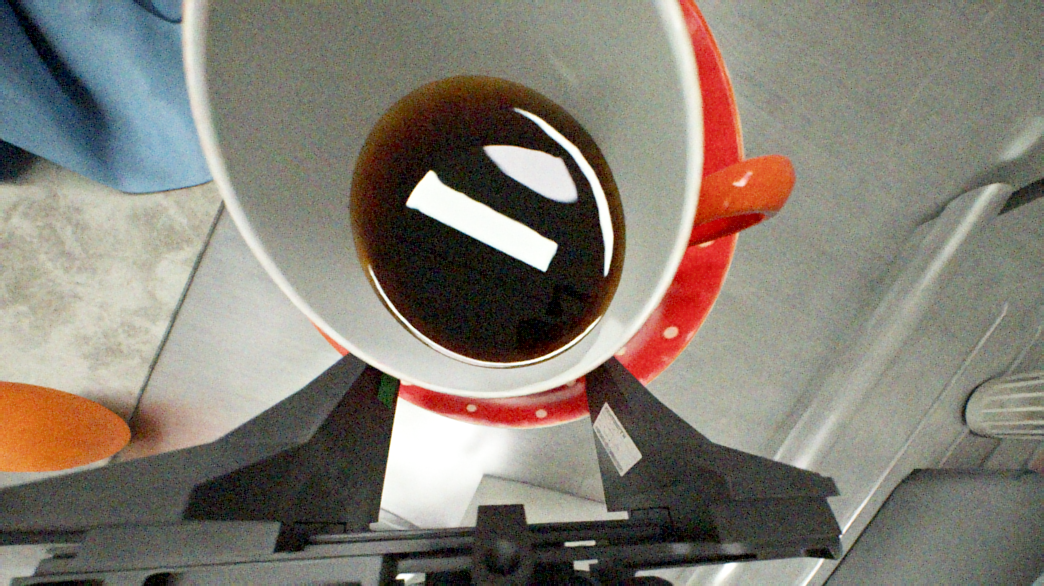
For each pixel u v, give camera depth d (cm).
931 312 27.1
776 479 5.2
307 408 6.1
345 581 5.9
